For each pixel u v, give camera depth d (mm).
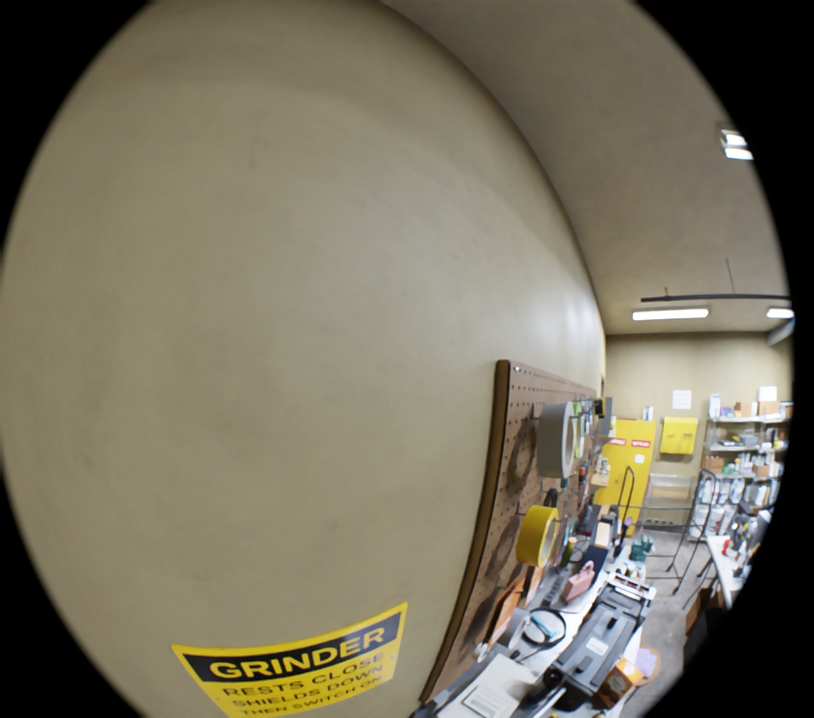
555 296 601
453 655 304
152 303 106
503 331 368
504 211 403
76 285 53
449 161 300
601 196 747
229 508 137
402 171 242
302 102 161
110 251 75
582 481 793
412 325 247
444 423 277
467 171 329
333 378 195
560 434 295
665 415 1845
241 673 93
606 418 1358
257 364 158
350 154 200
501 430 333
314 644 156
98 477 65
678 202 399
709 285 618
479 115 398
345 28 173
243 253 148
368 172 213
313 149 175
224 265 140
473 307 315
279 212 163
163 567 88
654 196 505
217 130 116
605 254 1176
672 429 1649
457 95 346
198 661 67
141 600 58
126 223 81
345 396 202
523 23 186
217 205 131
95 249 63
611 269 1306
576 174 709
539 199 604
